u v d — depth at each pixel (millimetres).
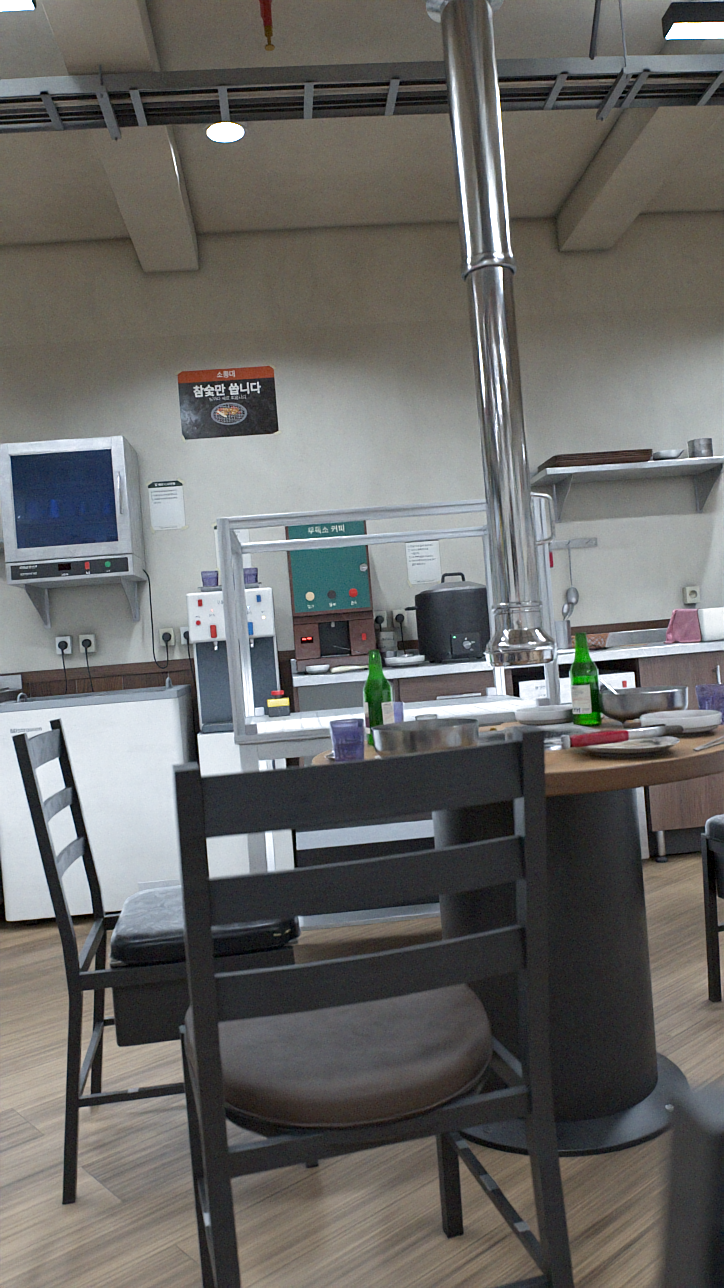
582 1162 1740
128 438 4244
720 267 4455
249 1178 1779
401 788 1071
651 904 3287
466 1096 1177
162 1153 1894
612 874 1854
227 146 3539
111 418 4239
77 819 2127
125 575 3888
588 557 4395
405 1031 1256
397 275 4340
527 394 4381
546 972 1157
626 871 1880
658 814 3804
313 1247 1555
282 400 4296
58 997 2841
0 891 3621
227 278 4283
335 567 3843
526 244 4386
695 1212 223
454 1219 1553
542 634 1990
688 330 4441
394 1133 1115
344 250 4323
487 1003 1877
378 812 1063
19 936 3523
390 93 2874
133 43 2633
